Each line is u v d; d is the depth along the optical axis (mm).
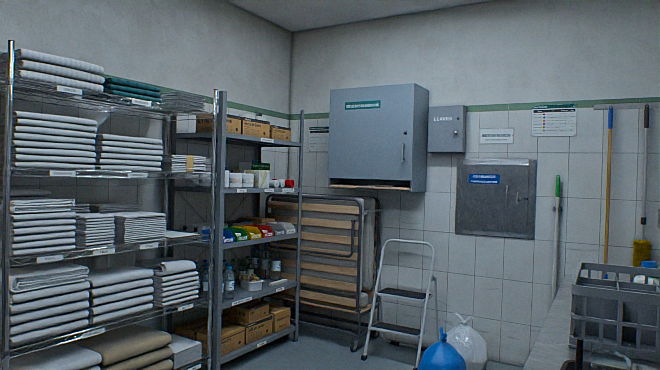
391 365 3236
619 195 2966
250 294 3219
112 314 2324
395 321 3746
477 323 3418
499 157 3350
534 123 3228
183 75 3204
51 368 2063
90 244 2189
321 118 4115
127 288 2396
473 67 3447
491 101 3380
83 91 2195
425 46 3635
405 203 3711
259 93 3908
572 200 3106
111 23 2720
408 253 3695
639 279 2212
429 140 3514
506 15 3328
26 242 1951
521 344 3261
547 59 3189
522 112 3272
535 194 3225
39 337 2008
